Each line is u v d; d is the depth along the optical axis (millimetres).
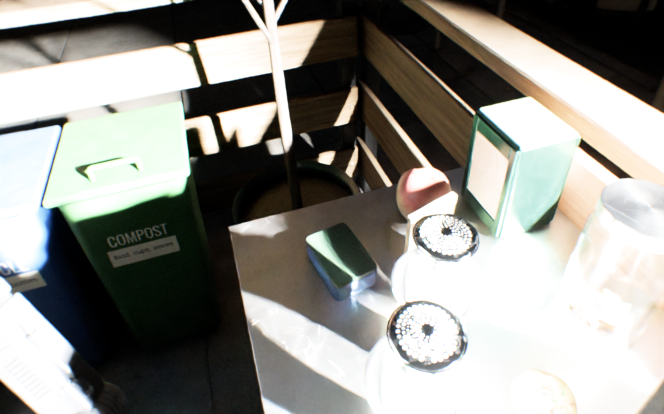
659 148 643
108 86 1468
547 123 599
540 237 656
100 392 631
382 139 1669
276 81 1183
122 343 1572
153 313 1445
